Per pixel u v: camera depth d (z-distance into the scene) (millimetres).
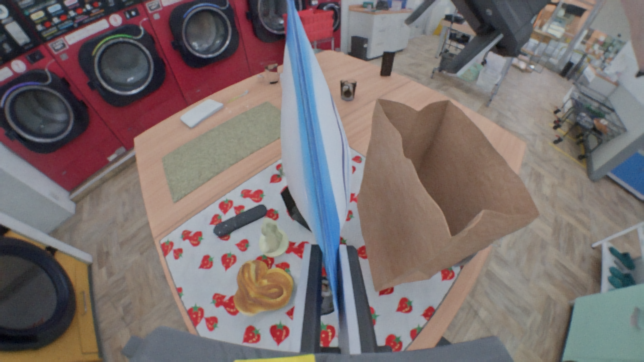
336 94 1013
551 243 1163
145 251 1293
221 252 532
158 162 771
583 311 722
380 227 388
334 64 1276
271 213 606
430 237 214
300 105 110
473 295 1042
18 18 657
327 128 118
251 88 1107
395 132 281
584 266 1000
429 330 390
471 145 302
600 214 1246
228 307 441
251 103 998
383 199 368
